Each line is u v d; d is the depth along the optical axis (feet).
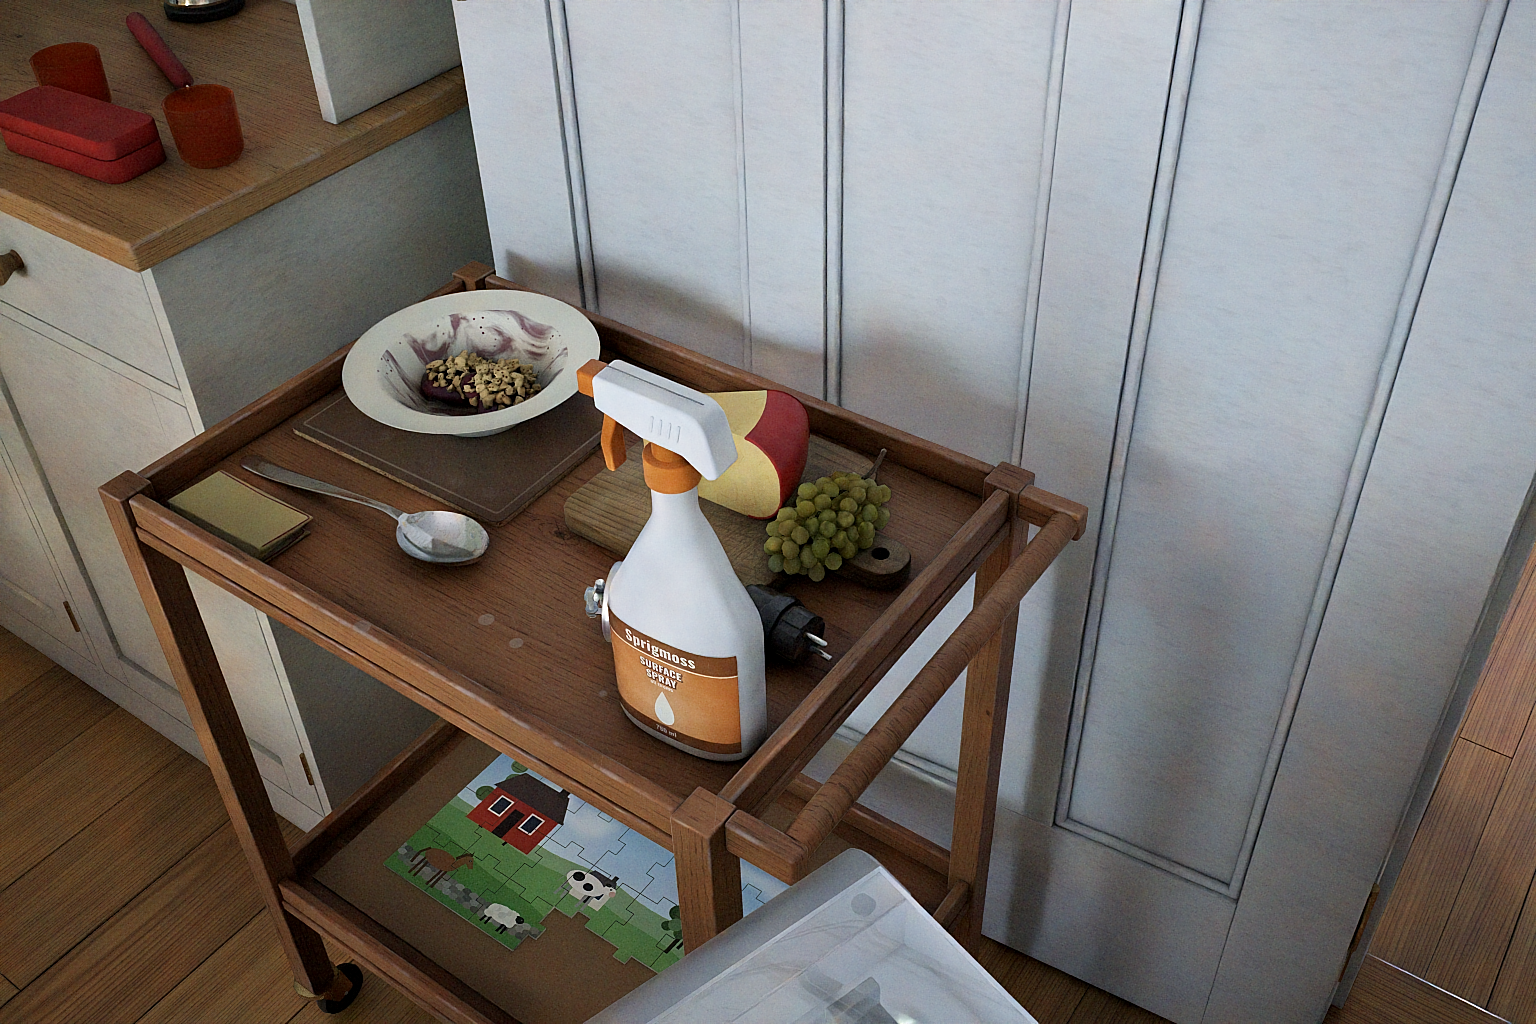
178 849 5.916
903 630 3.352
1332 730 4.058
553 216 4.490
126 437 4.829
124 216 4.030
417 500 3.811
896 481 3.822
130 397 4.575
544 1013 4.412
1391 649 3.804
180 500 3.736
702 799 2.896
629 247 4.453
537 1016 4.405
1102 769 4.687
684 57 3.944
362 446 3.967
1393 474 3.514
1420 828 5.842
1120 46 3.263
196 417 4.370
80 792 6.161
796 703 3.222
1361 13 3.001
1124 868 4.845
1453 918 5.515
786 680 3.277
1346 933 4.482
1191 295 3.566
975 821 4.452
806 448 3.627
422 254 4.879
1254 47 3.151
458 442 3.970
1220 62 3.207
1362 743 4.030
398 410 3.825
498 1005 4.437
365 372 3.966
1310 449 3.638
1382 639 3.801
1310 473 3.676
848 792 2.919
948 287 3.925
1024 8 3.369
